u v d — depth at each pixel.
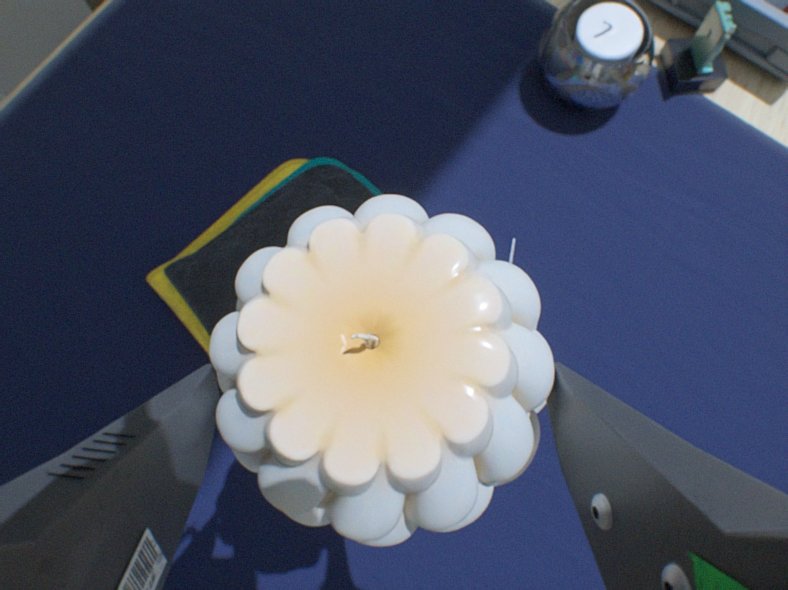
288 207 0.377
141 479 0.092
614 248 0.395
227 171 0.404
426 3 0.442
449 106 0.420
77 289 0.380
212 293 0.356
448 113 0.419
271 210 0.378
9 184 0.398
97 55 0.425
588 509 0.107
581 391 0.110
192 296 0.354
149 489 0.094
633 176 0.408
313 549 0.343
